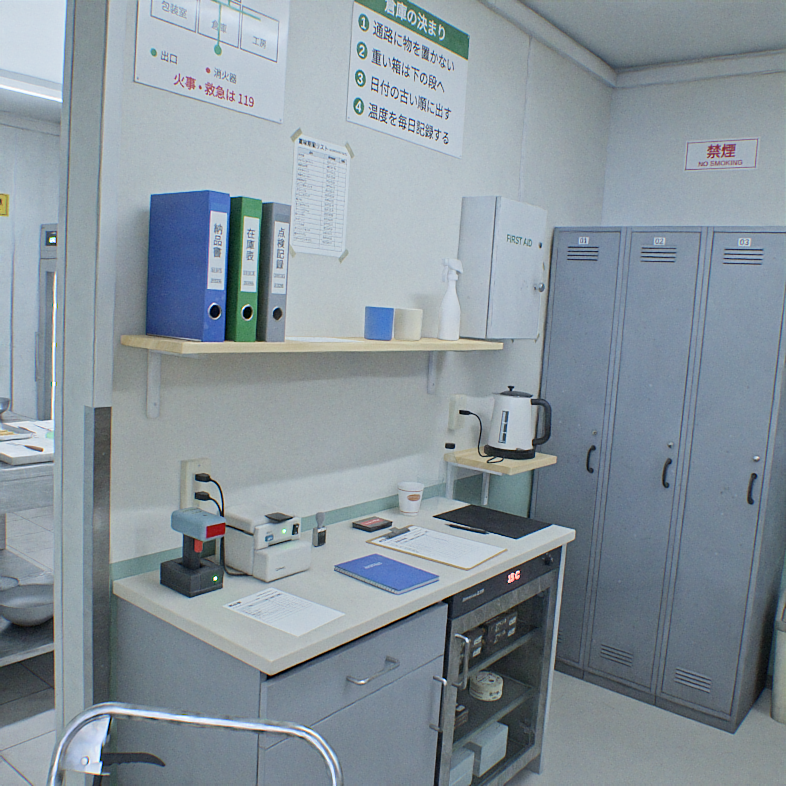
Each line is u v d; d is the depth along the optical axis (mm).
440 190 2434
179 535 1797
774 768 2475
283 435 2026
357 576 1772
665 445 2785
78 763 1032
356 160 2114
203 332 1521
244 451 1926
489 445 2657
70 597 1685
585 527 2999
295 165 1939
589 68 3076
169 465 1752
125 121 1558
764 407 2564
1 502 2469
